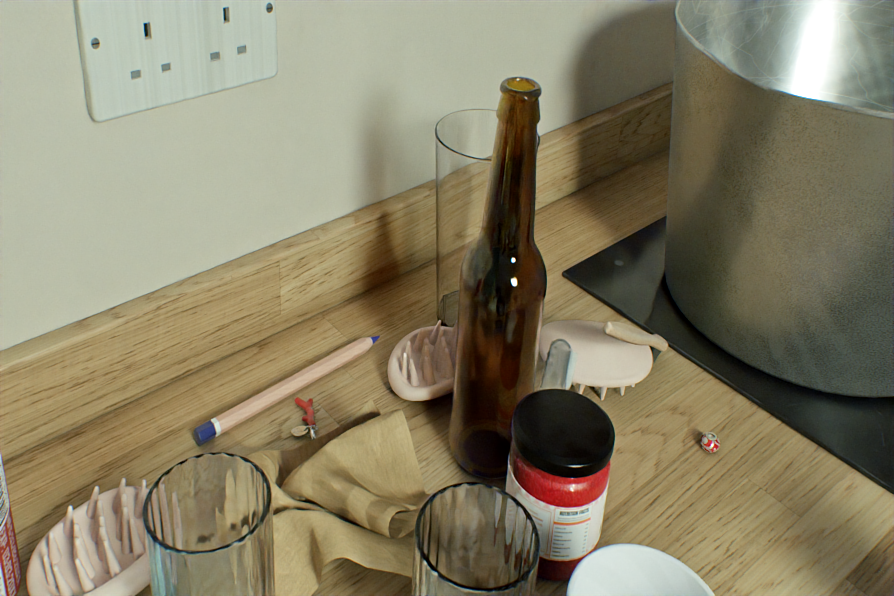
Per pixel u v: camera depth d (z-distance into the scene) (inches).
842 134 25.32
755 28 35.03
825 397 29.39
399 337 30.76
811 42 35.40
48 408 25.71
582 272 34.27
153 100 25.02
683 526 24.98
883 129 24.85
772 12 34.99
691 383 29.79
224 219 28.45
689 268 31.16
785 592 23.53
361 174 31.72
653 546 24.36
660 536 24.65
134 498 23.69
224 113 27.16
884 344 28.18
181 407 27.46
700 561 24.09
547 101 37.37
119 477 25.17
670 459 26.97
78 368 25.90
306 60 28.51
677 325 31.96
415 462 23.88
